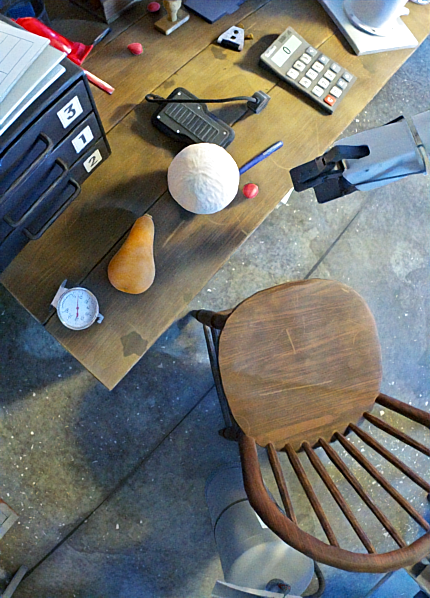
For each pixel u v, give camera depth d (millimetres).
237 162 660
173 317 635
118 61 668
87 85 436
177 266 641
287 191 660
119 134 656
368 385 960
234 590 670
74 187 620
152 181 651
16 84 372
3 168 420
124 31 675
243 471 787
